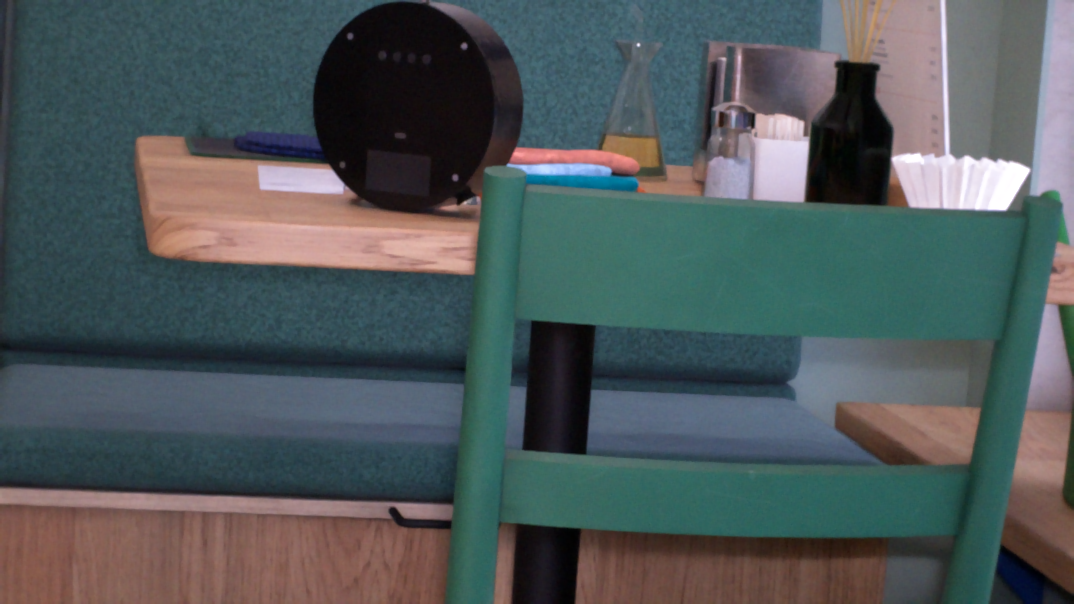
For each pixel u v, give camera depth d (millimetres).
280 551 2510
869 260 1492
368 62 1906
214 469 2475
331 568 2520
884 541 2602
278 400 2685
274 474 2485
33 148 2794
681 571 2574
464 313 2877
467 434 1503
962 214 1505
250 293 2839
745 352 2930
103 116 2803
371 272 2858
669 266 1474
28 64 2788
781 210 1469
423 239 1799
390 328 2865
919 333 1519
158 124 2813
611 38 2885
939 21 2096
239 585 2509
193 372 2818
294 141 2332
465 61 1871
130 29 2802
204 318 2833
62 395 2625
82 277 2810
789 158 2140
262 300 2841
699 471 1521
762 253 1477
